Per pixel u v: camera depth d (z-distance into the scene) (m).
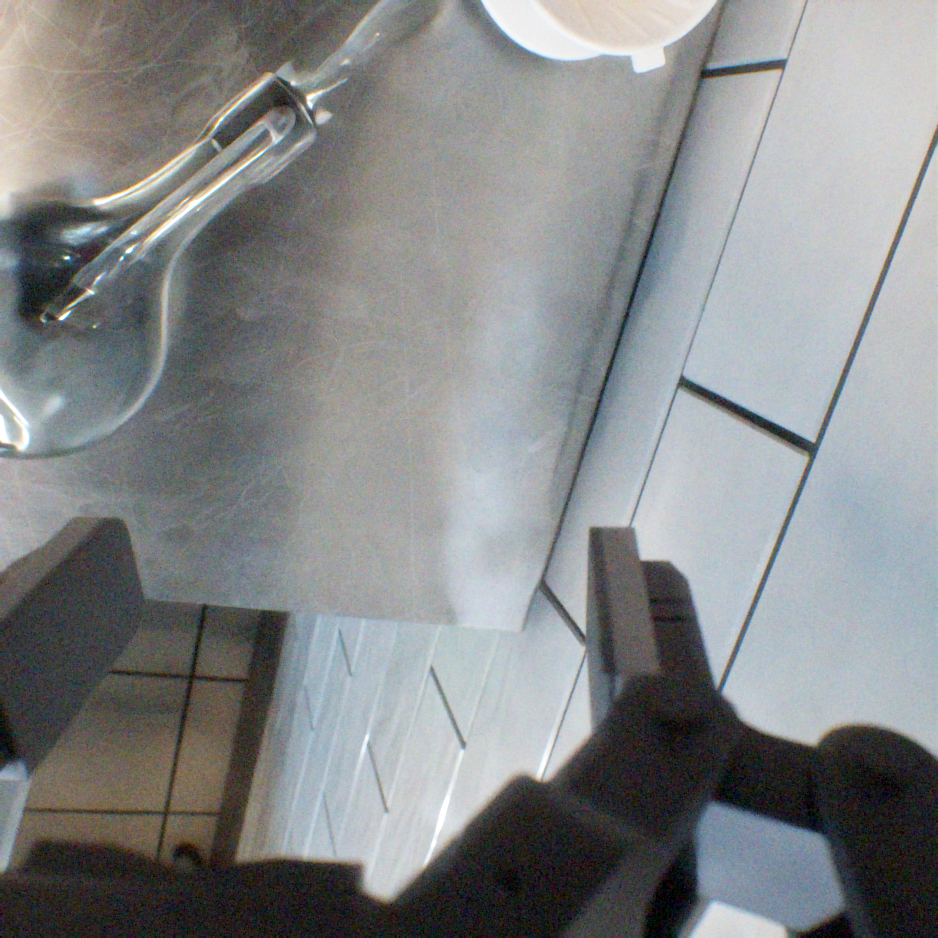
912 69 0.298
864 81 0.319
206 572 0.427
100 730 1.434
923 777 0.077
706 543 0.367
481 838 0.067
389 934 0.059
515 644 0.531
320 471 0.426
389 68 0.370
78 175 0.350
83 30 0.333
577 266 0.426
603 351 0.447
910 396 0.277
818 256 0.329
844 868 0.070
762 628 0.325
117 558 0.133
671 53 0.402
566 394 0.449
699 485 0.378
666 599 0.113
